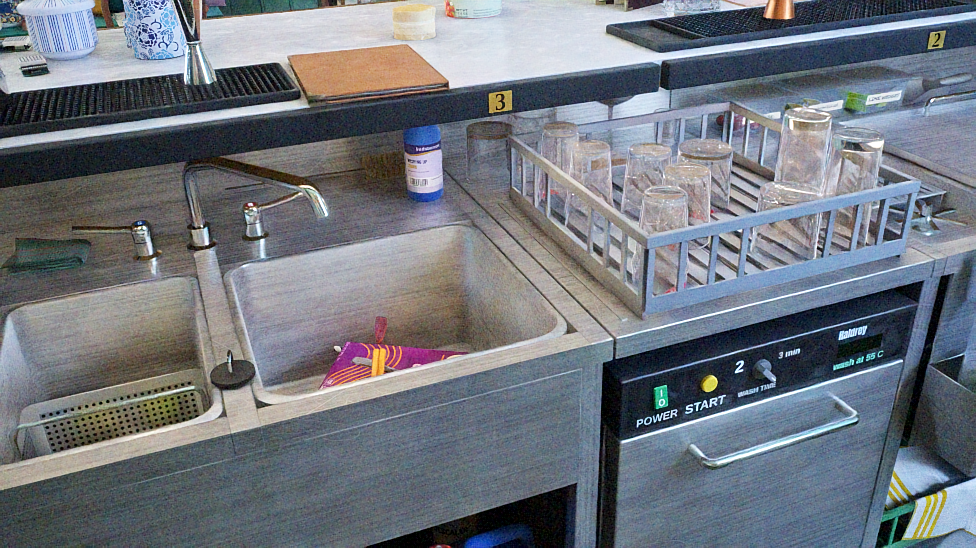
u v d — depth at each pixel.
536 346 0.974
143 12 1.158
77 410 1.041
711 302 1.052
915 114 1.667
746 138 1.394
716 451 1.137
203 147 0.929
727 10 1.328
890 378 1.212
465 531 1.445
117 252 1.224
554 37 1.248
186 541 0.883
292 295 1.224
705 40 1.162
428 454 0.955
